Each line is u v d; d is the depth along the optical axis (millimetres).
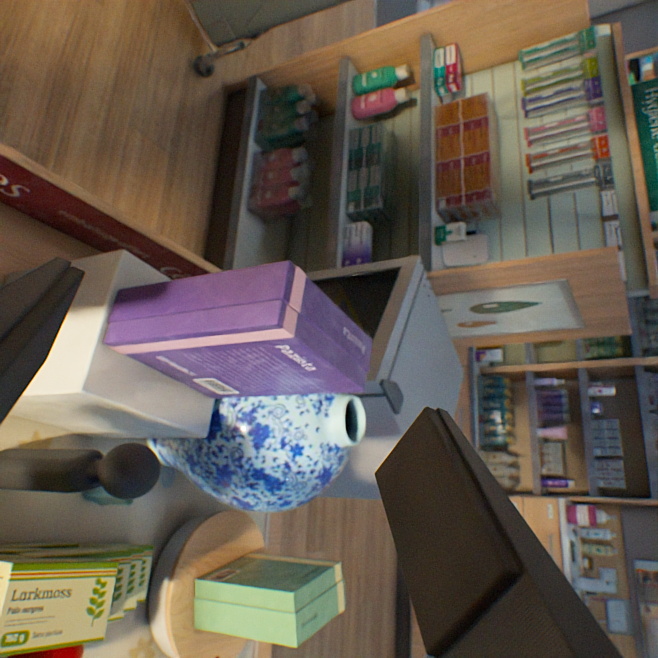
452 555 68
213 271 734
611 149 1814
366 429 1285
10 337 54
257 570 714
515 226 1879
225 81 2345
